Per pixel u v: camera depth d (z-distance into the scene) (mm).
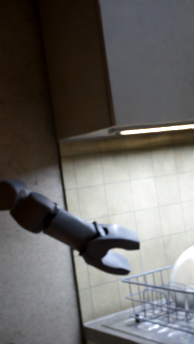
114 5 1446
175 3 1558
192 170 1945
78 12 1502
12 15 1635
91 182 1718
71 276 1665
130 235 1240
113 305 1724
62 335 1634
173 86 1531
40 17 1677
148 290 1668
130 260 1772
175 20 1554
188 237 1909
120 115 1427
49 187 1650
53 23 1618
